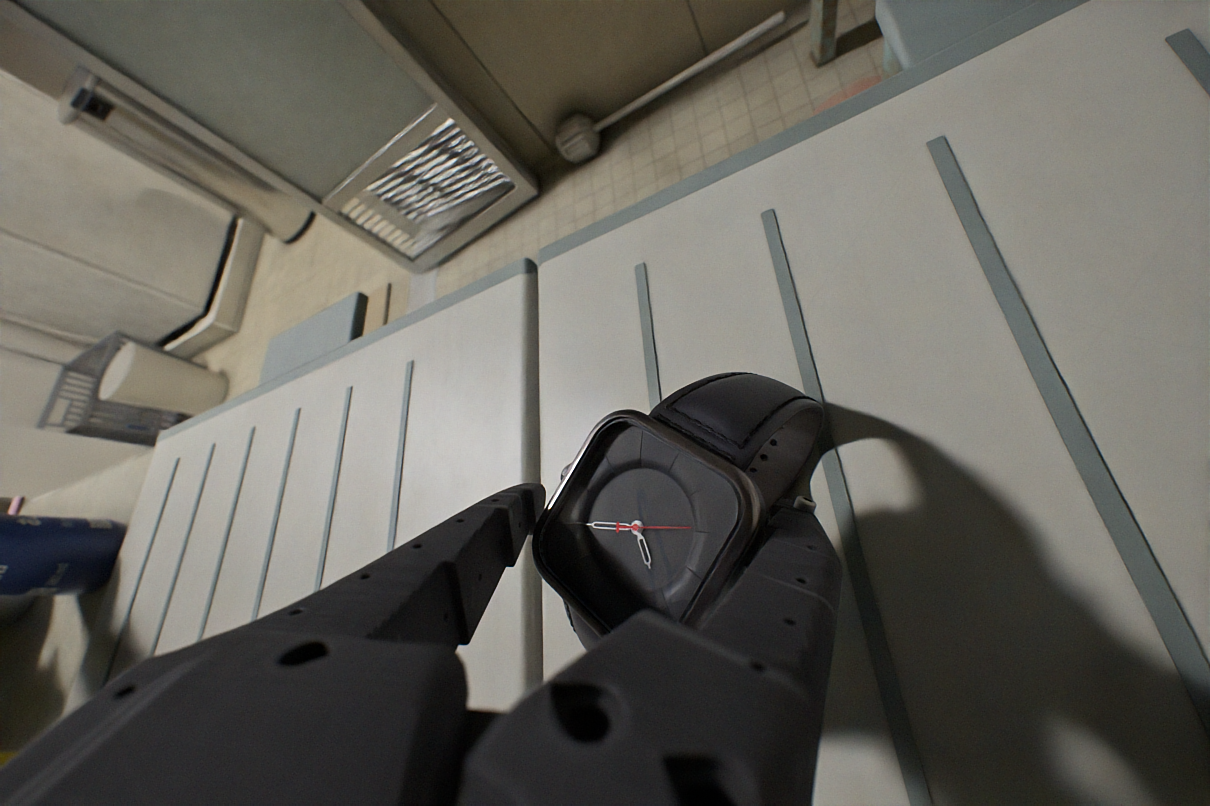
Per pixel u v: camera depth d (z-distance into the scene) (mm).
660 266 177
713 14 925
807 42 890
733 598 67
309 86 869
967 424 115
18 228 1460
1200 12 118
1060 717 94
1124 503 98
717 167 178
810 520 89
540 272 211
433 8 887
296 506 250
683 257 173
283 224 1770
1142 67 121
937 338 124
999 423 112
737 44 921
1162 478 97
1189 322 102
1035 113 129
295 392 289
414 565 77
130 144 1456
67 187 1577
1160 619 91
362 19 793
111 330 1874
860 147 151
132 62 801
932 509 113
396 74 876
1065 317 112
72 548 348
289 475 263
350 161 999
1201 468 95
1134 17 125
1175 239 107
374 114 928
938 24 153
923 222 135
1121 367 105
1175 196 110
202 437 336
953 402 118
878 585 114
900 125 147
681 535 91
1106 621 95
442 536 86
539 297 206
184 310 1785
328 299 1555
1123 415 102
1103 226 114
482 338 216
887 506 118
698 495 90
